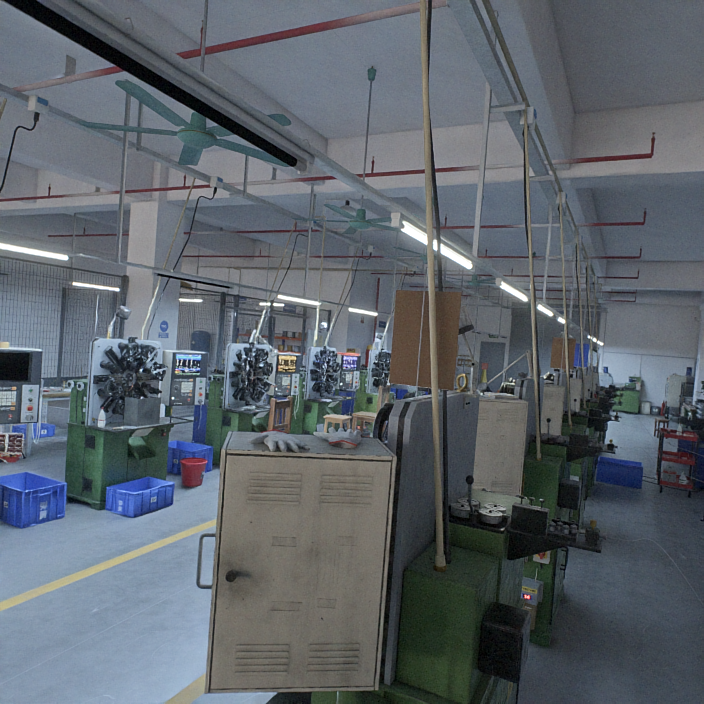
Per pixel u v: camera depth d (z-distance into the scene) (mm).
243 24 4986
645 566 4968
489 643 1661
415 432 1720
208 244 14779
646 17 4442
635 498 7390
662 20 4465
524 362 21253
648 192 9027
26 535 4605
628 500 7256
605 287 15775
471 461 2401
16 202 10761
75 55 4476
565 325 5536
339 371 9899
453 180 6922
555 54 4779
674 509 6984
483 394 3850
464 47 5087
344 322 15191
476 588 1615
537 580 3509
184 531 4963
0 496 4888
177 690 2793
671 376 17045
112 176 8242
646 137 5983
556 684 3089
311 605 1404
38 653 3012
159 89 1110
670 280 14931
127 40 1013
